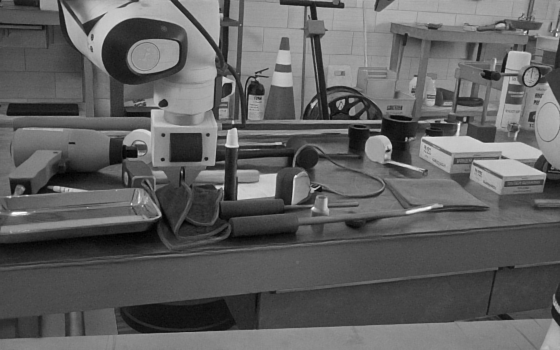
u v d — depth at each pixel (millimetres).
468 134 1702
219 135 1515
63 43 4660
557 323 677
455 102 3056
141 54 774
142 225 944
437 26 4981
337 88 4412
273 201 1071
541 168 1397
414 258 1085
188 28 812
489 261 1147
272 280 1001
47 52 4642
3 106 4410
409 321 1230
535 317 2118
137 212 1028
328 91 4388
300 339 802
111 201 1048
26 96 4691
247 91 5025
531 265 1254
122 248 919
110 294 914
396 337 824
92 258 884
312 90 5463
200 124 911
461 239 1108
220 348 770
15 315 876
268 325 1119
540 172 1328
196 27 747
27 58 4609
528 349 821
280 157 1435
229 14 5007
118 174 1234
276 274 1000
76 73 4759
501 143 1595
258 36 5145
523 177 1302
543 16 6032
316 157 1359
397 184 1283
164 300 947
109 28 760
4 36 3910
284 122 1658
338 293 1149
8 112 4154
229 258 962
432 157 1480
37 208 1001
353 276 1053
